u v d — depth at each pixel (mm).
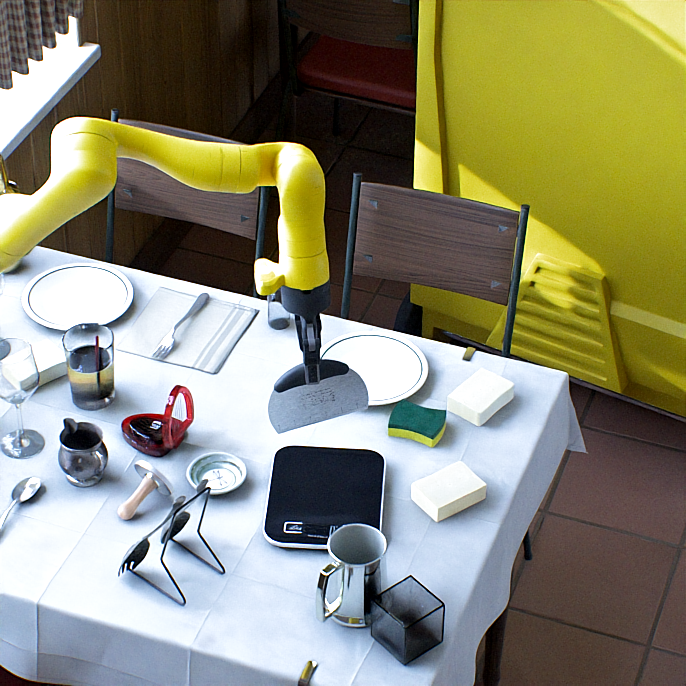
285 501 3021
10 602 2892
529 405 3237
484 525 3009
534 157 3970
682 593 3945
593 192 3941
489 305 4239
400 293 4732
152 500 3046
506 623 3874
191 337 3368
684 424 4359
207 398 3243
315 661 2785
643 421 4366
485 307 4249
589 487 4192
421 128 4056
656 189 3855
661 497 4170
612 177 3895
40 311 3406
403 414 3173
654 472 4232
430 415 3172
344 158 5203
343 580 2795
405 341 3340
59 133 2710
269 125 5331
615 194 3915
